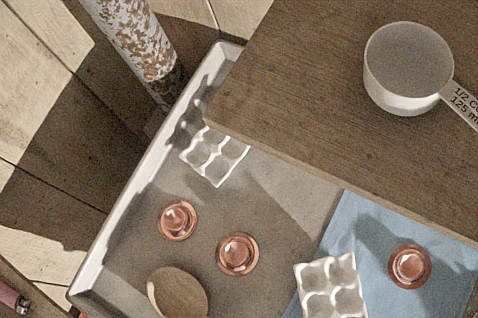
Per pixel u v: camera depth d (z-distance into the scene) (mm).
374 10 399
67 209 1162
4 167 884
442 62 335
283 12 418
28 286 726
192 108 903
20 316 708
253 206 807
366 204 765
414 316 678
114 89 1144
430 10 388
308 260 752
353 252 740
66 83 967
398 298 695
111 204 1367
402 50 364
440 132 344
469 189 322
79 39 942
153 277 770
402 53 365
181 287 773
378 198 338
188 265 790
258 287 752
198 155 861
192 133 886
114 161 1287
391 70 366
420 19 387
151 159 838
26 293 722
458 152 335
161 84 909
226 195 825
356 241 746
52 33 858
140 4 711
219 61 924
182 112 873
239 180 831
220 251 787
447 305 671
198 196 835
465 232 311
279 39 407
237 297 752
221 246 791
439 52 334
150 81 891
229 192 826
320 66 388
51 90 931
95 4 648
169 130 855
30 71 848
